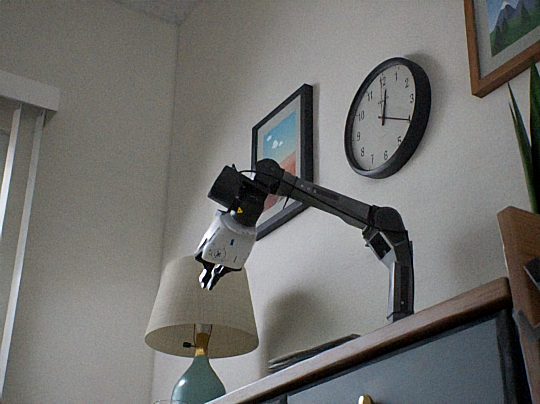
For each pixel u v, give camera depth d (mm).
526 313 1075
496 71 1916
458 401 1150
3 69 3266
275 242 2611
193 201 3194
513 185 1830
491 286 1128
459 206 1954
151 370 3128
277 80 2857
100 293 3135
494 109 1936
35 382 2907
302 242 2480
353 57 2490
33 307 2994
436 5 2214
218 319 2285
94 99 3418
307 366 1437
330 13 2665
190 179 3267
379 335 1297
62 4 3504
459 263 1910
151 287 3246
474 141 1965
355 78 2453
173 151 3478
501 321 1124
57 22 3461
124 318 3147
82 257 3150
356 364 1372
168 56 3681
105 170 3327
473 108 1996
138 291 3213
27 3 3424
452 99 2067
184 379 2308
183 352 2528
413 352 1246
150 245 3308
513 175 1837
